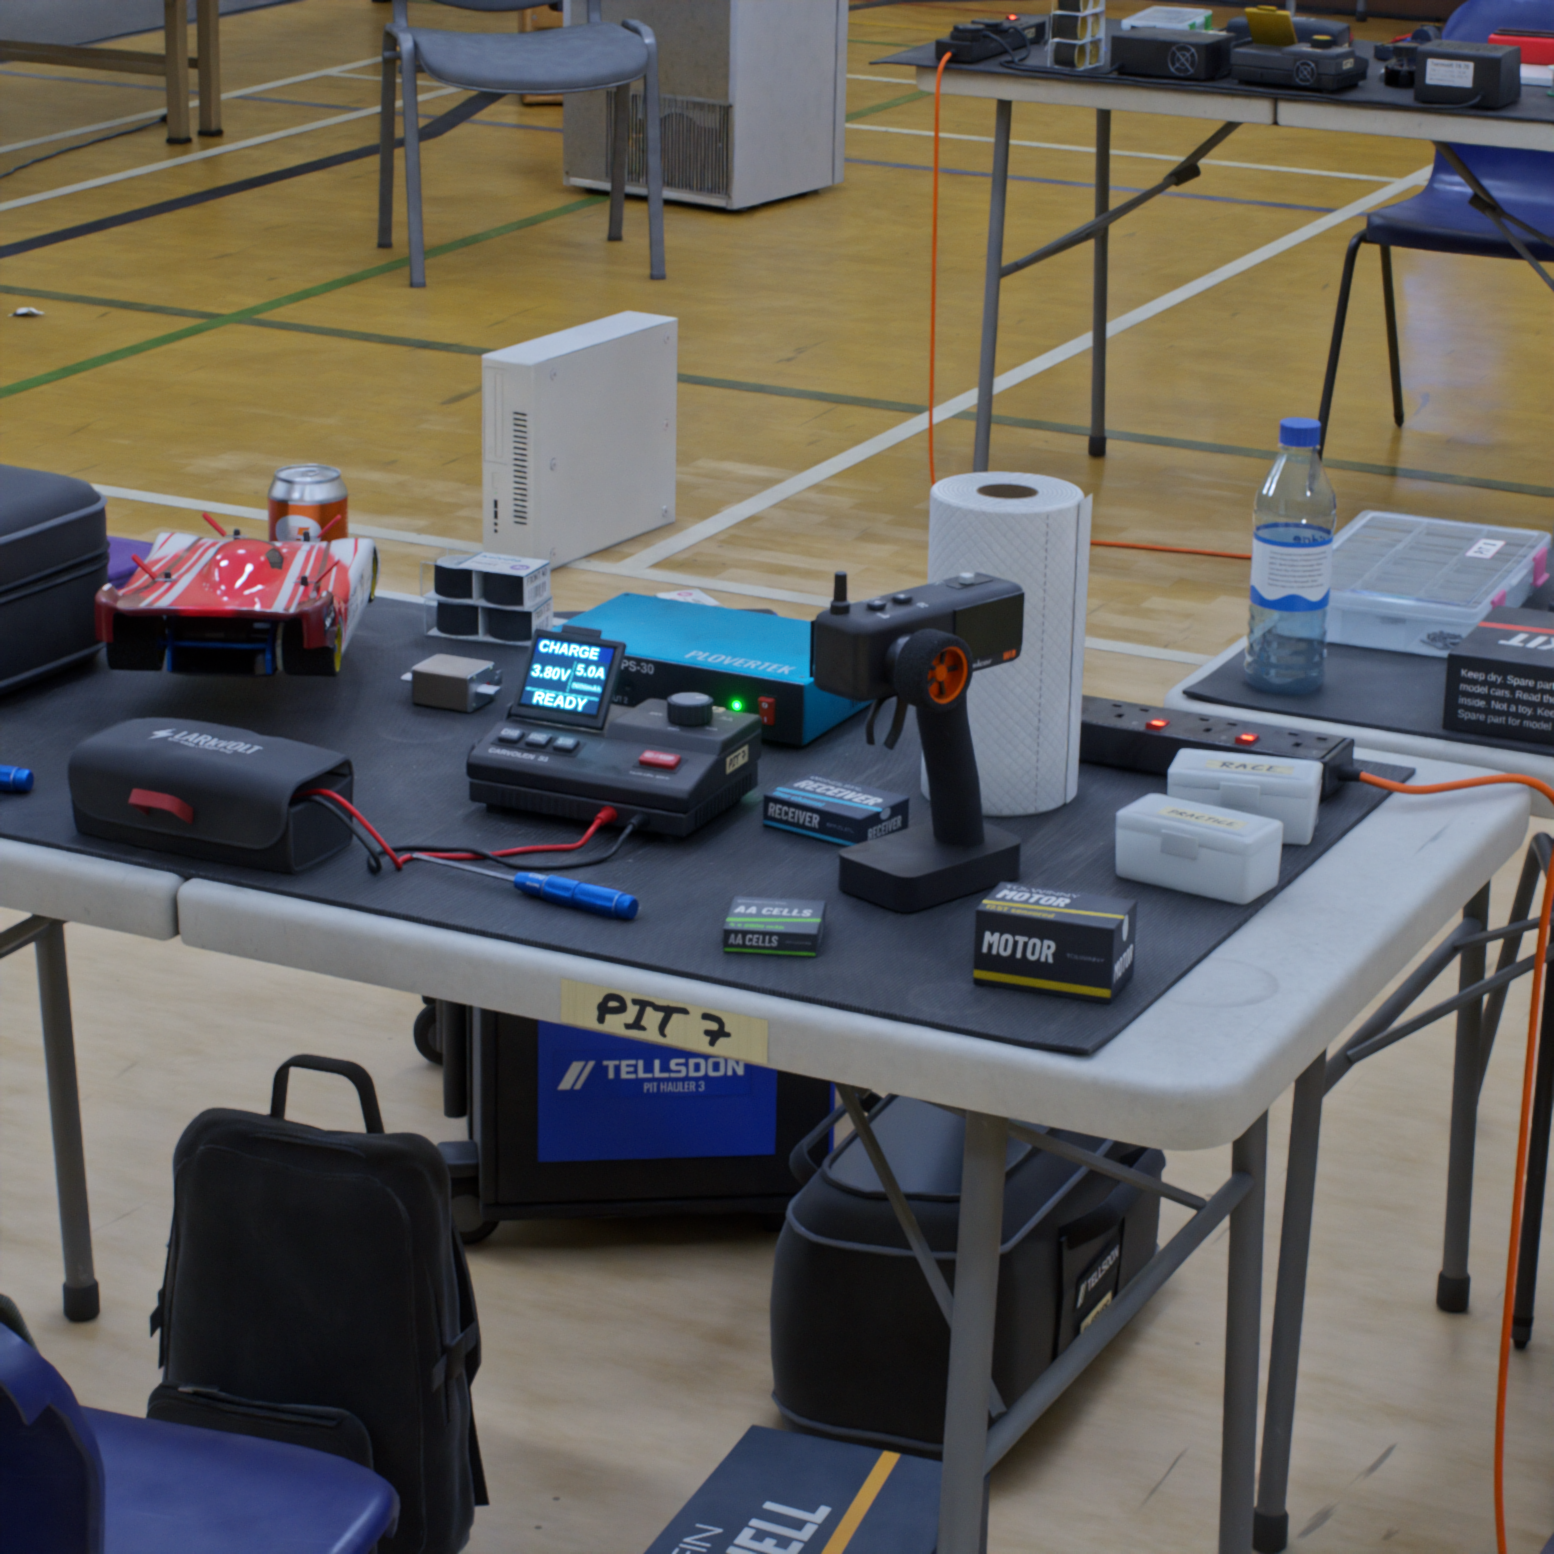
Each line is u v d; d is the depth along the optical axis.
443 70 8.090
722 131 8.985
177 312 7.952
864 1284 3.459
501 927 2.660
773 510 6.598
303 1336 3.213
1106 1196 3.661
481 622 3.282
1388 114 6.011
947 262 8.579
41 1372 2.058
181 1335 3.264
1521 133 5.929
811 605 6.072
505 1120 3.856
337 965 2.693
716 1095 3.872
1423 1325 3.800
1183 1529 3.422
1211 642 5.927
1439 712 3.148
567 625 2.913
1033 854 2.817
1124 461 6.956
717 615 3.167
